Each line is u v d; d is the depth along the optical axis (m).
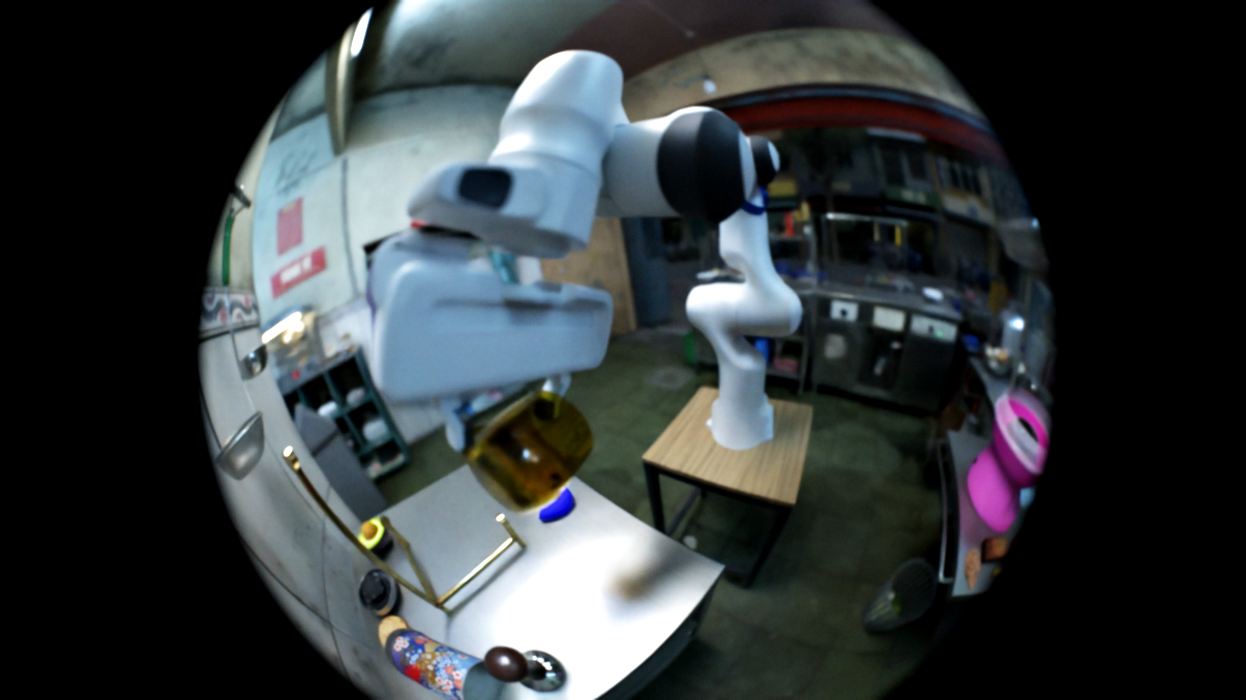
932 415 0.987
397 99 0.899
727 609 0.601
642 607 0.212
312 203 0.727
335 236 1.011
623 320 3.466
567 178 0.136
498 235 0.143
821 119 1.679
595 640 0.175
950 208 3.664
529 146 0.121
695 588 0.225
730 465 0.571
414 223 1.391
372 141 0.943
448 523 0.331
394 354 0.099
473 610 0.194
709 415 0.764
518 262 2.307
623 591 0.235
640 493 1.211
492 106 1.613
